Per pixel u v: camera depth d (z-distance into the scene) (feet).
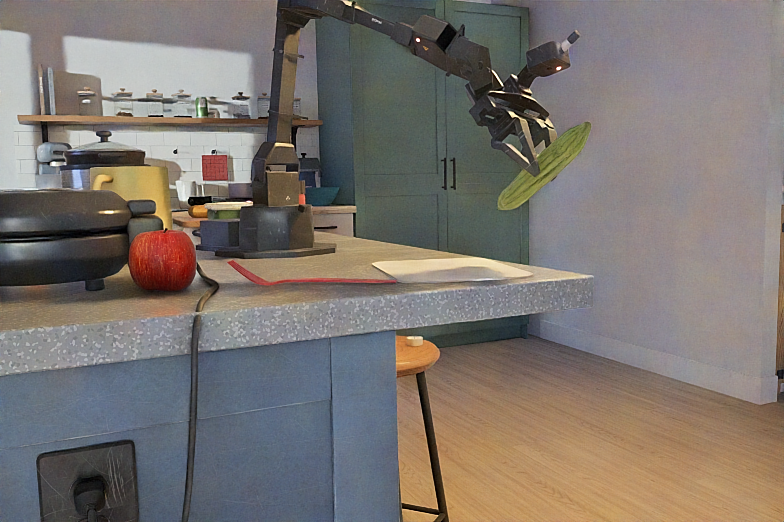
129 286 2.856
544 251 15.248
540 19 14.870
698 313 11.655
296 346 2.424
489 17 14.320
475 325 14.778
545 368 12.993
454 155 14.225
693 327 11.766
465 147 14.345
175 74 13.686
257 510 2.437
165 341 2.196
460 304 2.629
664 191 12.141
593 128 13.629
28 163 12.737
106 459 2.200
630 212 12.891
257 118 14.420
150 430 2.264
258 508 2.438
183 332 2.216
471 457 8.896
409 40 3.545
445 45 3.498
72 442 2.170
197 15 13.762
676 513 7.304
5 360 2.015
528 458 8.825
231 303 2.392
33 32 12.623
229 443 2.376
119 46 13.229
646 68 12.330
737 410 10.453
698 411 10.446
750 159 10.605
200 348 2.242
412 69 13.707
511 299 2.723
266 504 2.449
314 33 14.765
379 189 13.605
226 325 2.271
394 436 2.613
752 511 7.313
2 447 2.072
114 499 2.220
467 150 14.370
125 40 13.263
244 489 2.411
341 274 3.089
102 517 2.206
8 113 12.568
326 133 14.564
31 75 12.667
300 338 2.379
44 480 2.131
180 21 13.641
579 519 7.221
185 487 2.198
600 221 13.617
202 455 2.341
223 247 4.202
